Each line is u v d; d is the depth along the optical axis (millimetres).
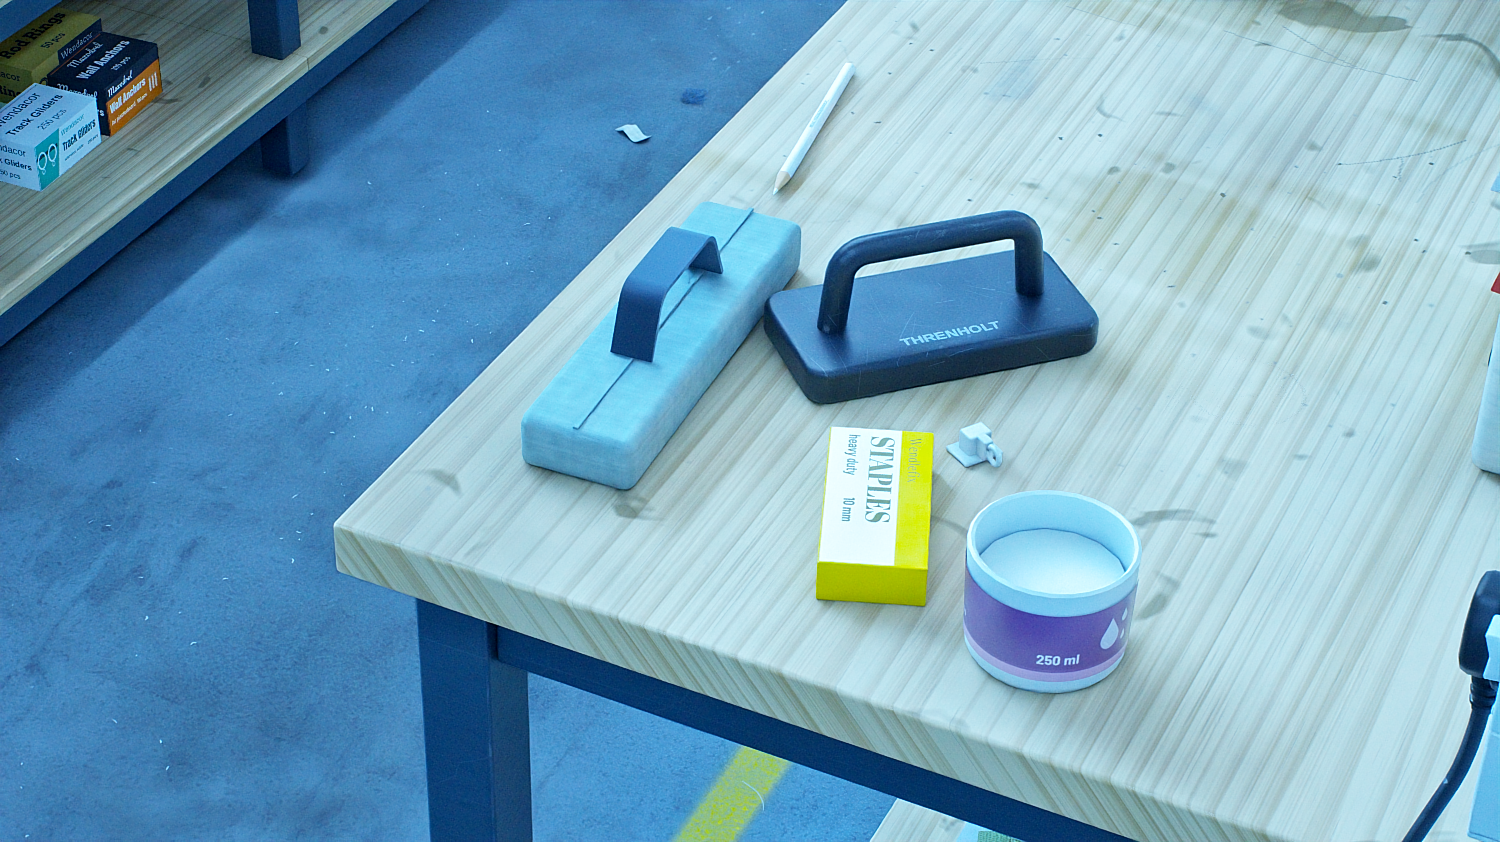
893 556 1326
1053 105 1706
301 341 3041
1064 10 1801
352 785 2504
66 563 2739
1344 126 1693
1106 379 1482
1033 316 1491
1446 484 1417
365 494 1392
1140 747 1260
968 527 1381
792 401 1461
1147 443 1438
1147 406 1464
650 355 1430
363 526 1372
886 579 1325
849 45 1759
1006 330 1480
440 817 1486
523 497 1392
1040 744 1260
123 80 3052
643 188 3301
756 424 1444
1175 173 1647
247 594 2707
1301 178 1645
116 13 3271
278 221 3228
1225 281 1558
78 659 2629
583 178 3316
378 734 2557
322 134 3382
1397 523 1391
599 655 1340
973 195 1623
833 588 1330
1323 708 1283
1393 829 1222
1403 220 1611
